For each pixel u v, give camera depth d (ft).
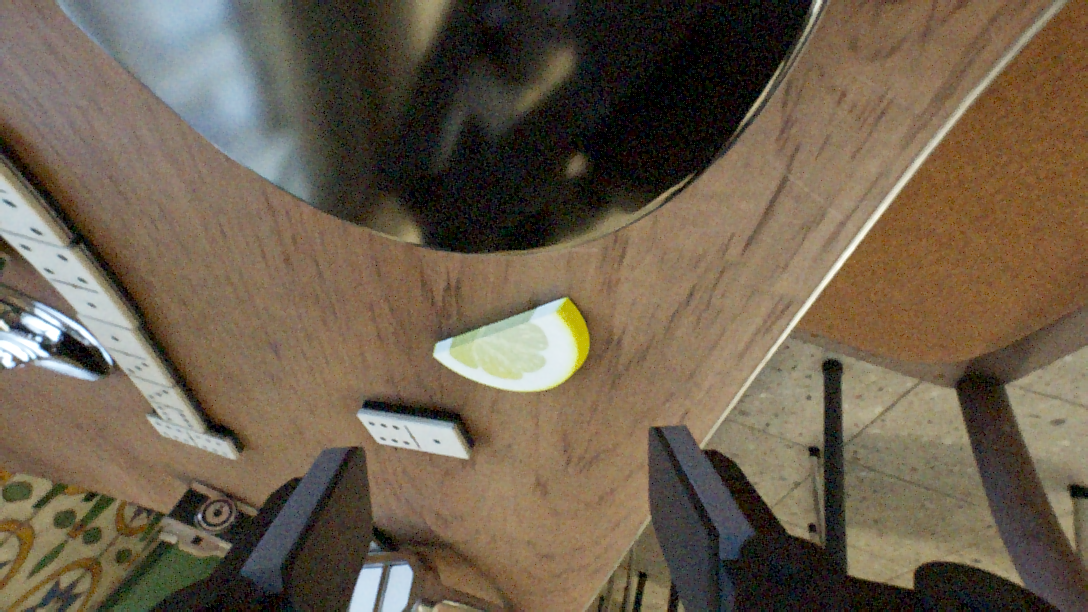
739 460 5.227
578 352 0.593
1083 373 3.507
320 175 0.214
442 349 0.670
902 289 1.563
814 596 0.233
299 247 0.637
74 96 0.570
